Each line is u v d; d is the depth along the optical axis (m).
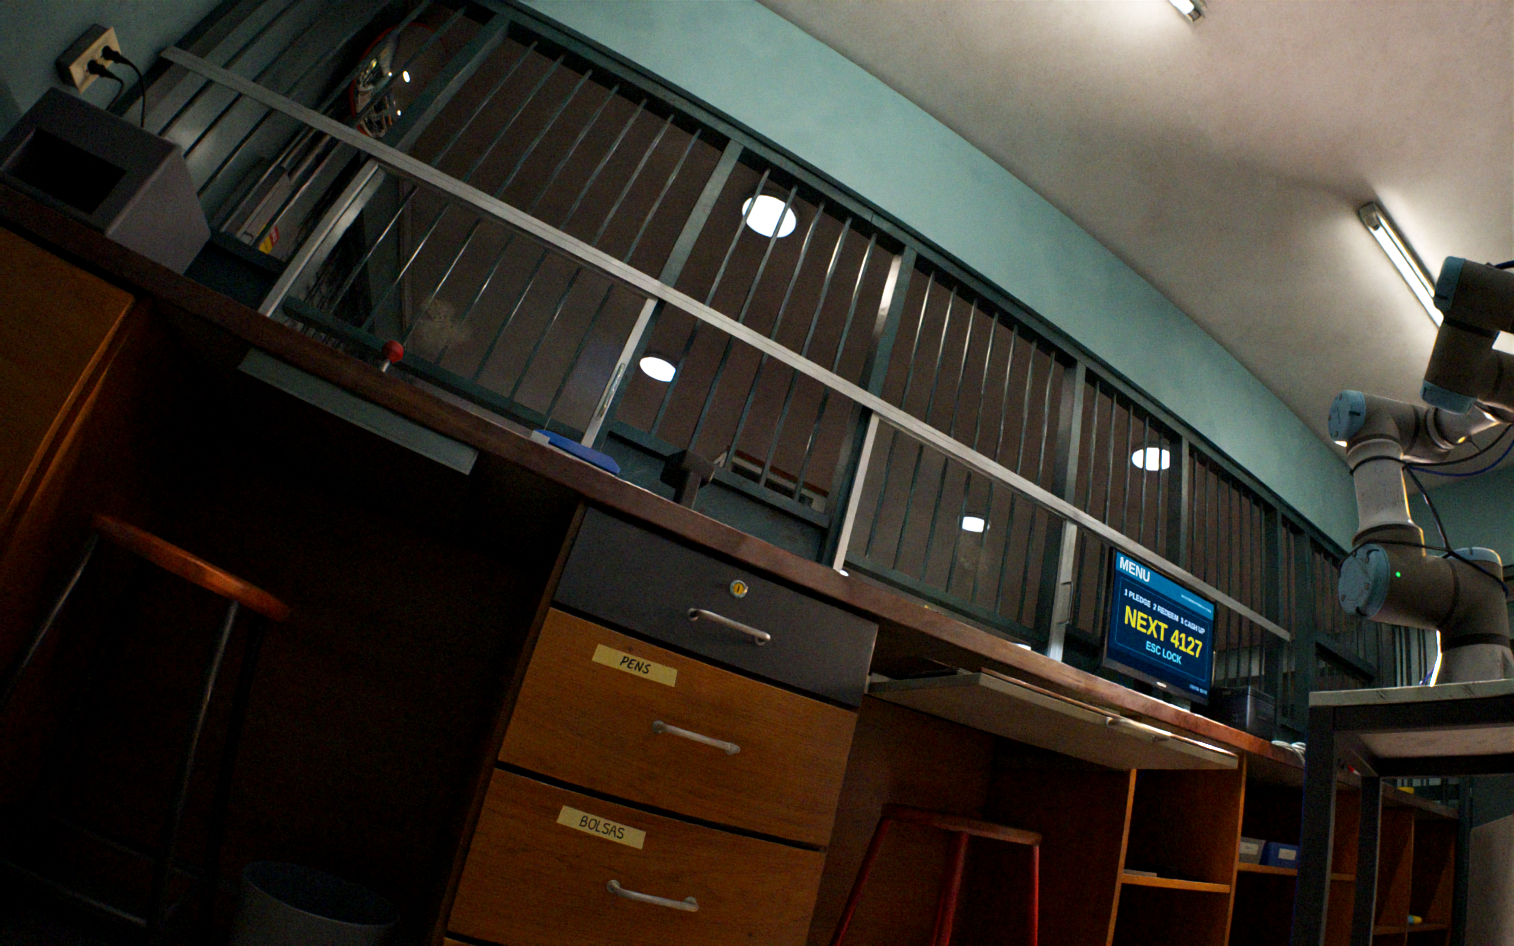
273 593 1.054
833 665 1.099
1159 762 1.261
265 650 1.023
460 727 1.179
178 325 0.761
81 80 0.743
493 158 2.568
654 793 0.904
